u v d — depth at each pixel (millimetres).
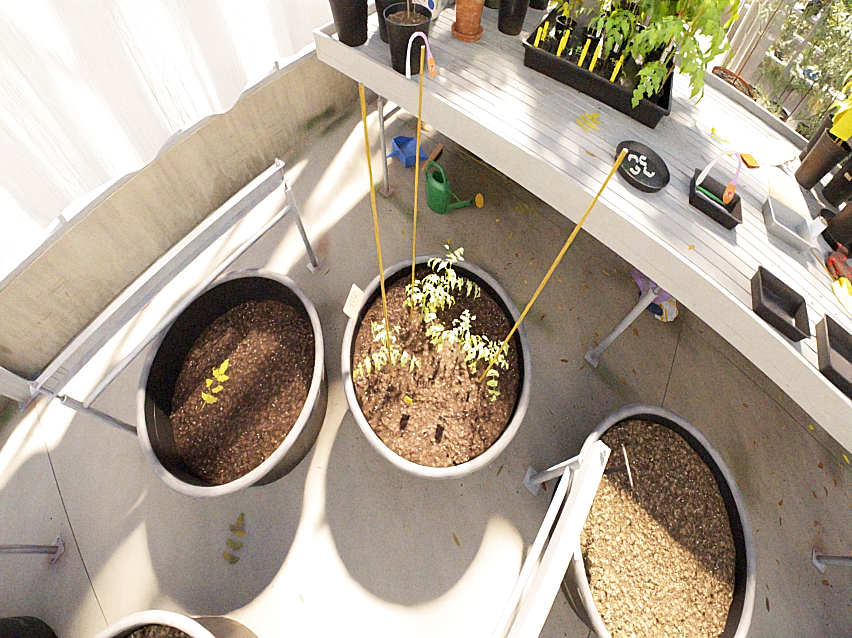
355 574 1193
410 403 1164
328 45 1535
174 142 1647
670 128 1363
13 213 1028
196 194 1890
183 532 1214
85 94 1086
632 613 899
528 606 699
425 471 1032
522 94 1399
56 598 1035
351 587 1172
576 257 1955
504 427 1170
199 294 1318
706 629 856
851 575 1120
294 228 1983
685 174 1212
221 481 1131
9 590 1022
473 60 1528
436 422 1165
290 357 1363
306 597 1148
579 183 1068
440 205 2009
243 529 1240
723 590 906
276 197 2104
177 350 1301
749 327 868
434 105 1305
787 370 830
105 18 1055
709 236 1052
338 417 1472
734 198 1107
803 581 1124
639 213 1082
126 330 1620
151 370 1169
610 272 1913
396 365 1269
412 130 2479
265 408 1262
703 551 964
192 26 1303
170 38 1293
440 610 1148
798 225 1099
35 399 1404
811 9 2117
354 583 1179
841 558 1059
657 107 1254
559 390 1563
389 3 1415
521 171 1196
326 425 1453
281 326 1430
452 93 1374
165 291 1744
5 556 1074
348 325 1265
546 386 1571
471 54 1557
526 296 1810
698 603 896
